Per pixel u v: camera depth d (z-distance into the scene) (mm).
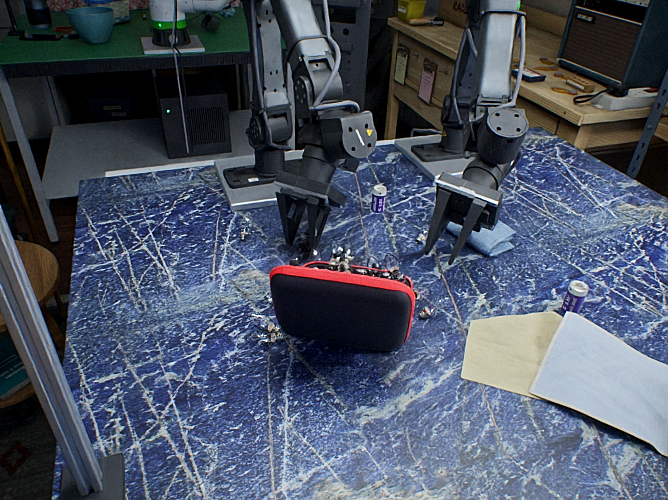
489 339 727
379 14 3265
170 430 593
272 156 1039
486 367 686
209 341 711
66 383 450
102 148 2716
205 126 2602
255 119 984
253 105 990
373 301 568
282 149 1048
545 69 1746
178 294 790
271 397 636
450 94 1133
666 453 587
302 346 709
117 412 611
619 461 579
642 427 607
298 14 801
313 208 804
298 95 809
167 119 2521
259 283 818
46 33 2305
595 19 1613
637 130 1536
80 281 808
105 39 2189
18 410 1628
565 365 678
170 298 782
